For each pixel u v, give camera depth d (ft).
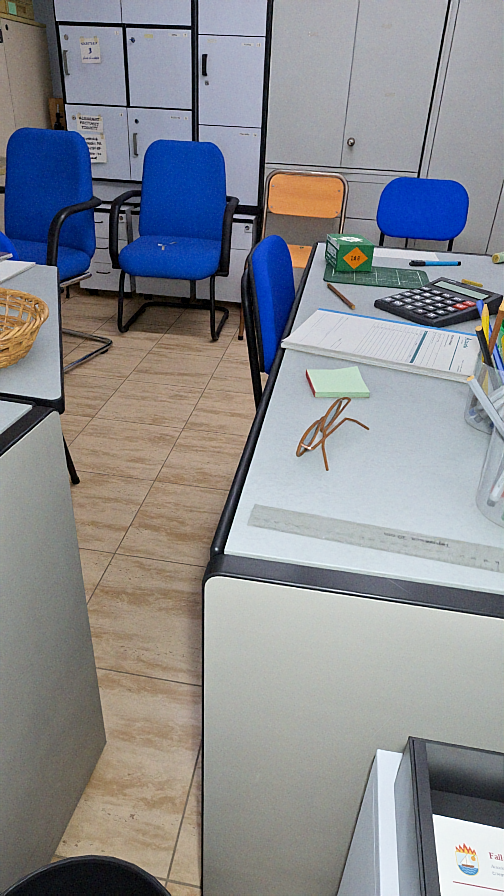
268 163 10.069
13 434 2.184
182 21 9.224
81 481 6.126
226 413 7.585
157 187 9.877
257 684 1.805
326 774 1.988
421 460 2.149
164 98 9.833
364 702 1.764
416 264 4.751
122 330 9.772
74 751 3.152
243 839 2.308
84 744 3.279
